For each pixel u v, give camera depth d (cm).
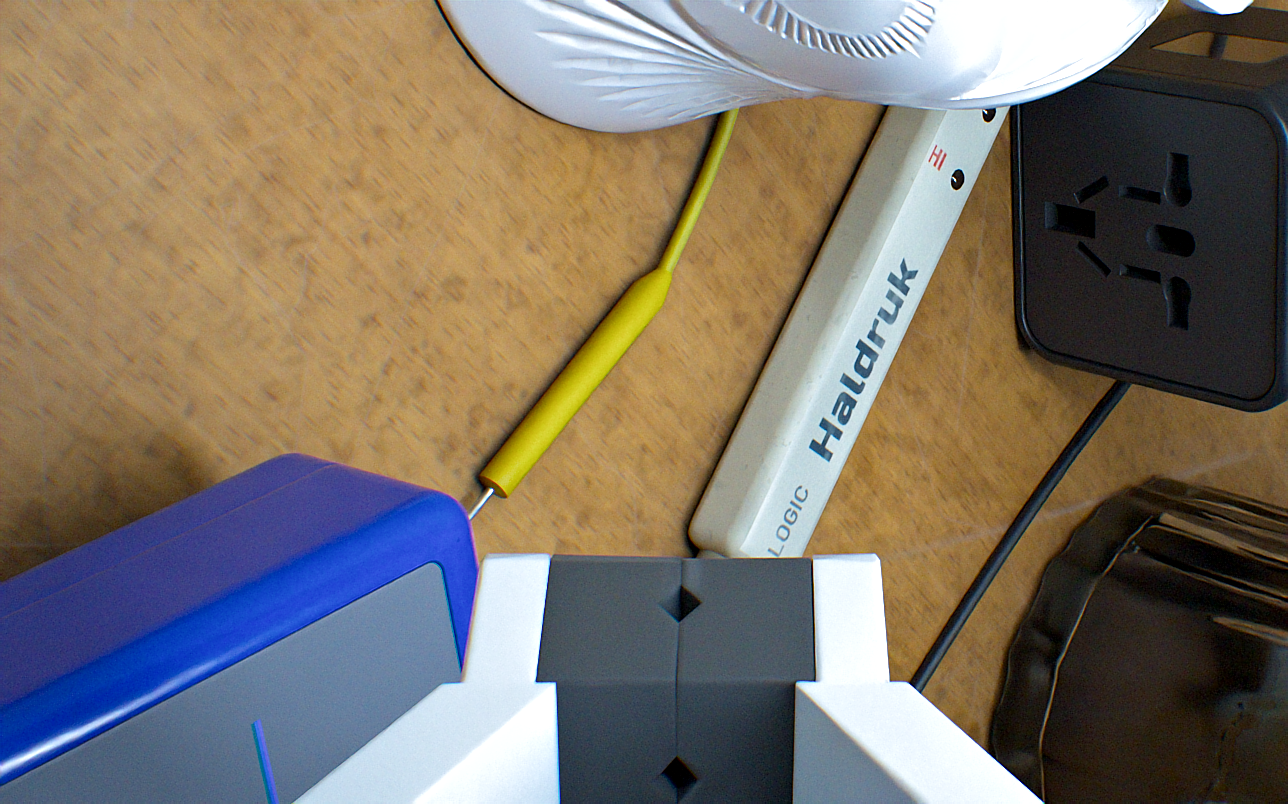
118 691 23.4
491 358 32.6
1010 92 28.6
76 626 24.3
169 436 29.0
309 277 30.1
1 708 22.8
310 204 29.9
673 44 30.1
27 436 27.6
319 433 30.7
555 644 16.9
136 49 27.7
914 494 40.2
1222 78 38.0
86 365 28.0
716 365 36.0
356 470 27.4
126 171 27.9
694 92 31.3
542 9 30.2
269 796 24.9
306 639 25.1
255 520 26.3
